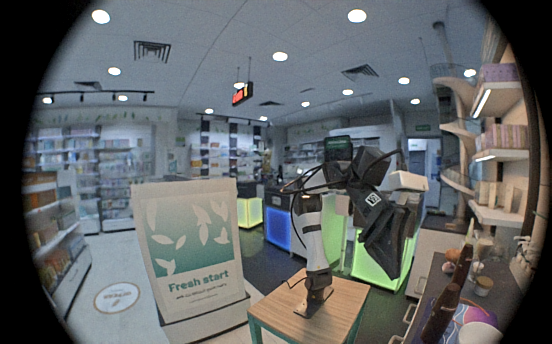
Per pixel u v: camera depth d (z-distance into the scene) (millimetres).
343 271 2077
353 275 1867
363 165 319
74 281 897
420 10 930
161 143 3679
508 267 332
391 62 2031
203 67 2285
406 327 1002
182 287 901
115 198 2928
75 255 1107
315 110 4900
